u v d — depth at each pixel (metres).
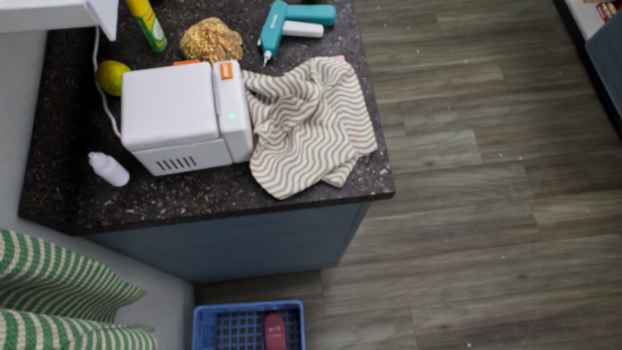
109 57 0.723
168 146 0.546
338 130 0.646
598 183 1.604
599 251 1.495
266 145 0.642
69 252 0.465
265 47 0.702
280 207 0.622
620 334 1.381
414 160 1.639
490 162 1.638
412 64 1.835
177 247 0.800
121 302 0.688
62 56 0.634
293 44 0.739
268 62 0.722
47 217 0.546
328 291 1.428
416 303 1.414
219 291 1.425
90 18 0.255
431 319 1.393
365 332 1.374
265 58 0.712
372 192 0.622
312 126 0.662
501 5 1.981
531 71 1.822
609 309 1.413
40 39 0.610
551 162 1.640
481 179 1.607
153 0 0.778
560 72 1.820
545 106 1.748
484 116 1.726
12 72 0.537
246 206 0.611
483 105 1.748
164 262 0.921
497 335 1.375
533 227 1.529
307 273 1.452
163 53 0.728
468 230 1.522
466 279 1.449
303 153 0.633
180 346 1.115
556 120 1.720
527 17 1.951
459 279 1.449
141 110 0.533
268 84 0.638
